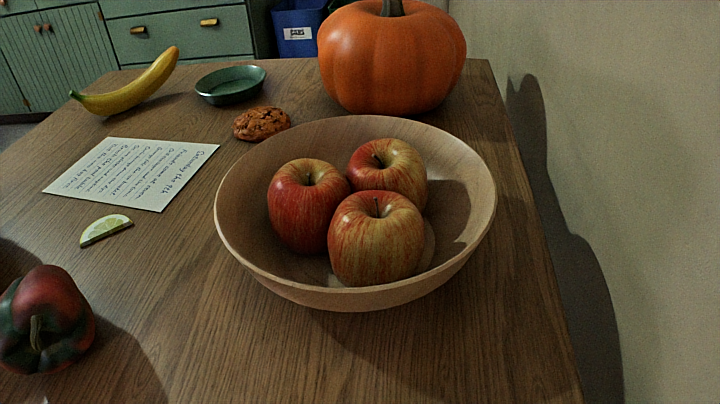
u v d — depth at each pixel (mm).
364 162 377
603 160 358
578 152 421
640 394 268
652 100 273
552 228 503
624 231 314
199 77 771
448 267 280
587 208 394
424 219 412
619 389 300
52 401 290
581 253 404
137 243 426
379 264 311
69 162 569
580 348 387
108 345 330
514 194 451
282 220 356
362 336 330
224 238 311
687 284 228
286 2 2266
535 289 351
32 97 2307
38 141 633
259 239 379
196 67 816
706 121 214
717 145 204
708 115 212
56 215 473
